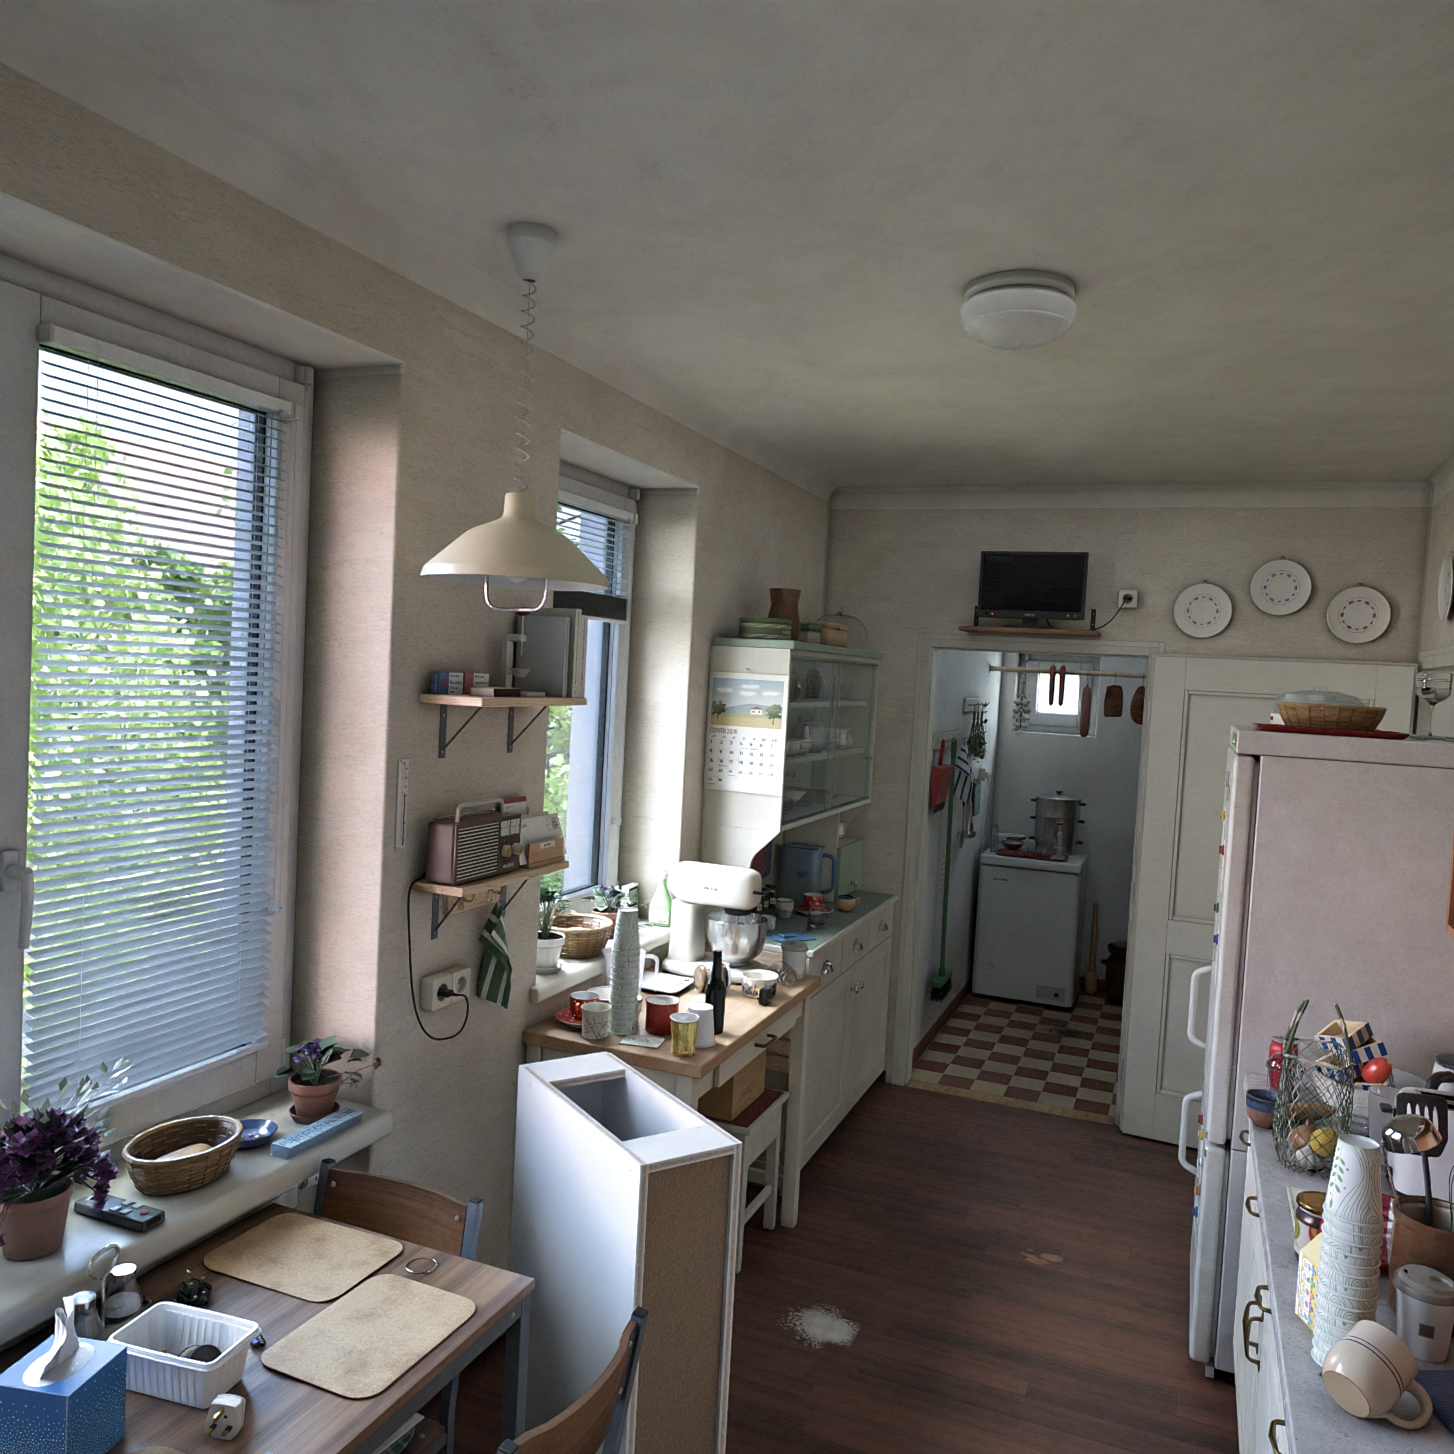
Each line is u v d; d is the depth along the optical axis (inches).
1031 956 254.75
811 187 78.90
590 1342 87.73
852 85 65.00
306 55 64.93
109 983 81.31
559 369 117.32
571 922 126.65
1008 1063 216.05
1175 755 179.68
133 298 80.42
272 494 93.96
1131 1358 122.52
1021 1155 174.02
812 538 196.34
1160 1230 152.12
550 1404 93.61
